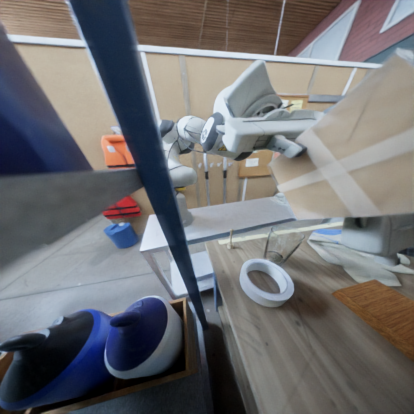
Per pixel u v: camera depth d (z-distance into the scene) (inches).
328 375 5.98
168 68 34.05
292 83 41.01
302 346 6.94
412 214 5.48
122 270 45.37
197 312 19.00
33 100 3.00
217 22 95.30
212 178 56.28
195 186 56.83
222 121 10.26
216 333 27.27
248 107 7.78
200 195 60.54
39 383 6.32
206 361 21.26
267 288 10.16
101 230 75.63
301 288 10.01
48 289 39.66
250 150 7.07
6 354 10.41
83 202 2.21
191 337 12.73
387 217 5.13
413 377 5.80
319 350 6.76
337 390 5.58
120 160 41.67
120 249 57.08
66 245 62.45
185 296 32.02
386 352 6.57
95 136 39.86
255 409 16.40
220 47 116.23
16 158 2.41
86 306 34.11
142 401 11.14
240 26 99.46
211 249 15.09
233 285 10.56
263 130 6.15
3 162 2.21
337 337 7.21
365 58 81.57
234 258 13.49
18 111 2.63
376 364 6.21
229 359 23.59
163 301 10.08
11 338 6.24
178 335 10.15
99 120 37.78
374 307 7.73
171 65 33.83
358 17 81.18
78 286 40.10
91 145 41.06
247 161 53.59
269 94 7.37
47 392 6.36
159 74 34.41
